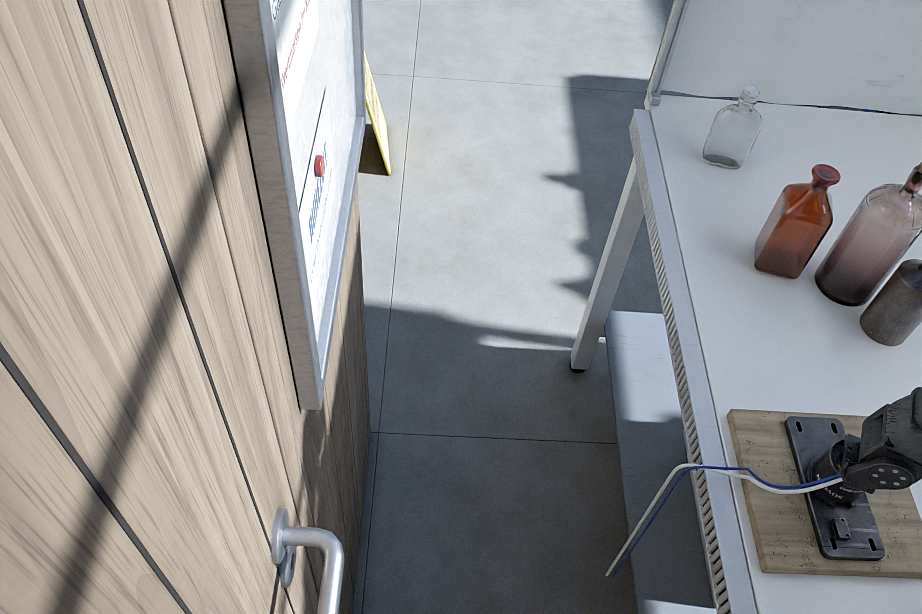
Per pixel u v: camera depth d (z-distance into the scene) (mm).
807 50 1377
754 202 1278
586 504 1873
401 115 2806
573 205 2562
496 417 2013
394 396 2031
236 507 544
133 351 336
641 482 1664
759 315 1117
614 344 1902
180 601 421
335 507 1206
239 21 446
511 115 2855
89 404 294
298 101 622
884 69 1411
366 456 1844
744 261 1186
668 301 1151
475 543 1789
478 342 2167
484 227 2464
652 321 1959
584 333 1976
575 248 2434
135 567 351
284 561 739
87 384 291
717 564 891
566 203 2566
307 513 900
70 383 277
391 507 1831
